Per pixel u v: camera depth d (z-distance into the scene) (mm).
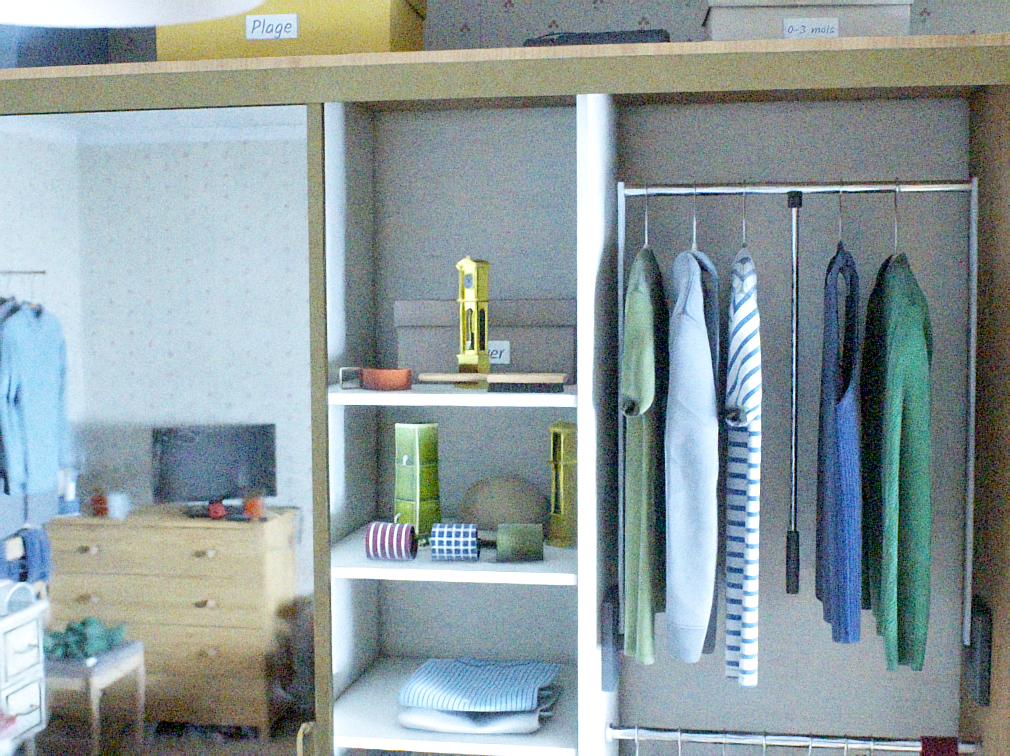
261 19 2378
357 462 2728
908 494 2215
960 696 2693
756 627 2304
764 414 2729
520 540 2376
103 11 1127
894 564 2215
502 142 2782
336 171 2580
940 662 2701
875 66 2076
